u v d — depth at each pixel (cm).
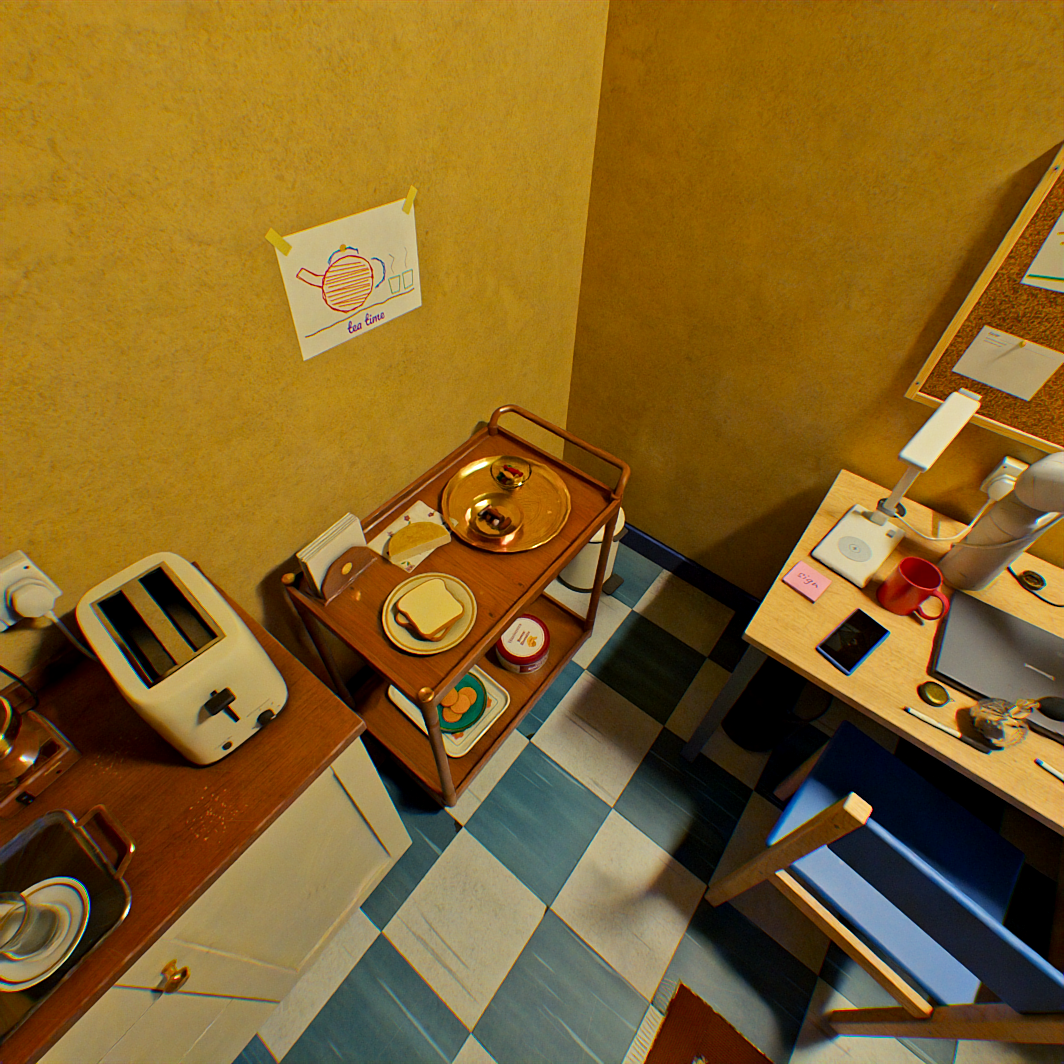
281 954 114.8
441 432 148.6
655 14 117.9
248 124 78.1
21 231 65.0
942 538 132.7
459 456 148.1
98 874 74.7
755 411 156.4
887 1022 112.6
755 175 123.5
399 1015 131.6
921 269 114.7
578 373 189.4
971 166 101.4
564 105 126.2
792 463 158.5
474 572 124.7
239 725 82.5
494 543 129.8
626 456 197.7
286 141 83.2
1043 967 76.2
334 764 91.3
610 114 135.1
